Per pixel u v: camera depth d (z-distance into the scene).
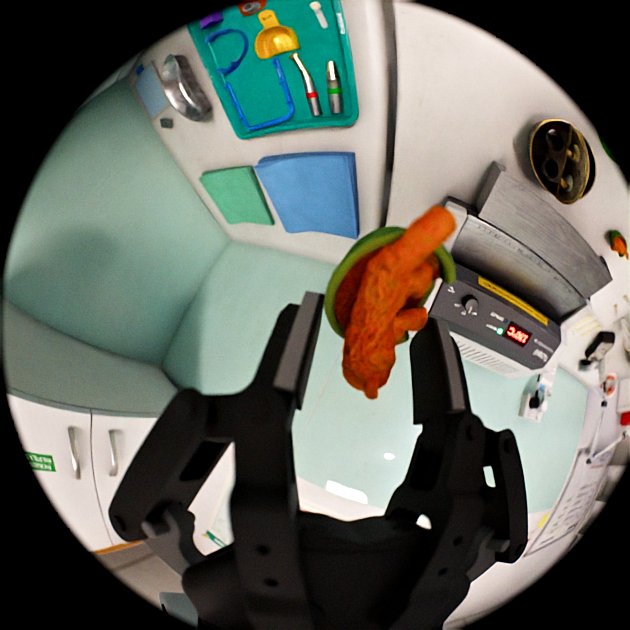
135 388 0.306
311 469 0.397
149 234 0.359
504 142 0.088
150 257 0.396
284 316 0.062
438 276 0.052
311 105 0.147
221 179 0.344
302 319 0.057
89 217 0.144
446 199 0.212
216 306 0.594
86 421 0.103
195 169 0.338
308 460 0.406
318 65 0.084
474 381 0.413
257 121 0.193
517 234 0.162
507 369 0.323
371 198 0.304
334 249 0.510
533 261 0.172
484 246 0.221
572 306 0.152
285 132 0.215
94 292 0.236
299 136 0.220
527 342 0.230
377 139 0.189
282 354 0.053
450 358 0.054
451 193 0.214
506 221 0.160
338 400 0.452
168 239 0.433
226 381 0.501
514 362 0.283
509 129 0.066
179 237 0.471
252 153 0.274
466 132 0.112
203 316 0.589
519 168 0.103
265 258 0.631
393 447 0.393
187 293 0.595
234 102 0.144
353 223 0.358
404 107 0.122
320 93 0.132
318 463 0.401
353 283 0.061
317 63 0.080
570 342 0.240
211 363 0.526
